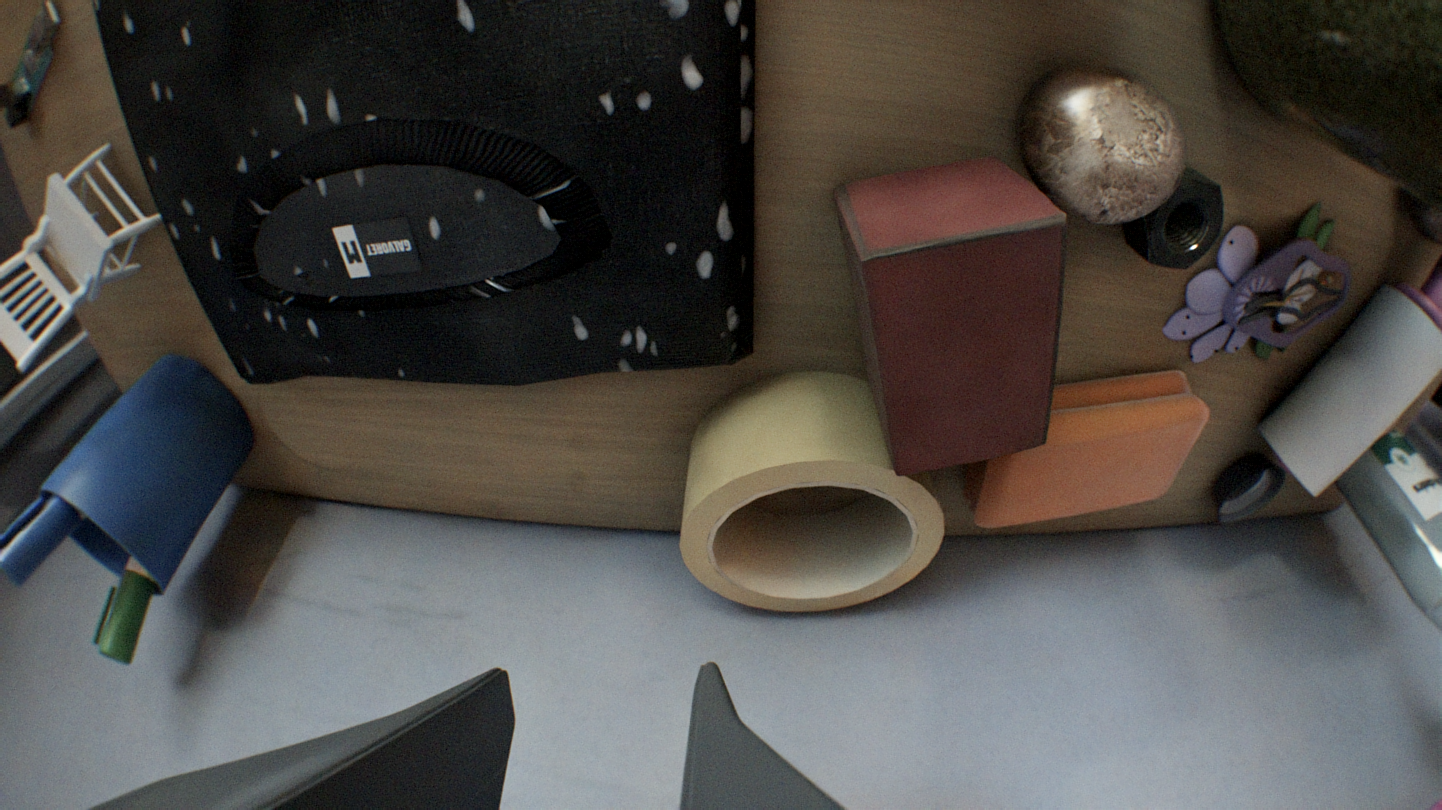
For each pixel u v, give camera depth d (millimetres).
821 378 196
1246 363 197
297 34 92
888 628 238
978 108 136
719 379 202
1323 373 182
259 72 96
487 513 256
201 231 126
